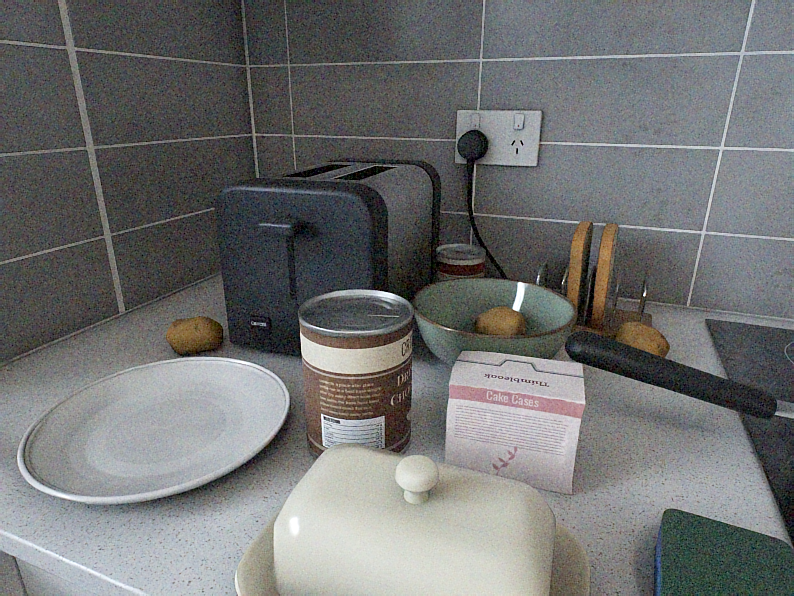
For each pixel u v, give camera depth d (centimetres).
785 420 44.8
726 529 29.7
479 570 24.0
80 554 31.9
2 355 54.6
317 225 48.9
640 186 68.0
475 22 69.1
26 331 56.6
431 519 26.5
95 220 62.4
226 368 50.4
